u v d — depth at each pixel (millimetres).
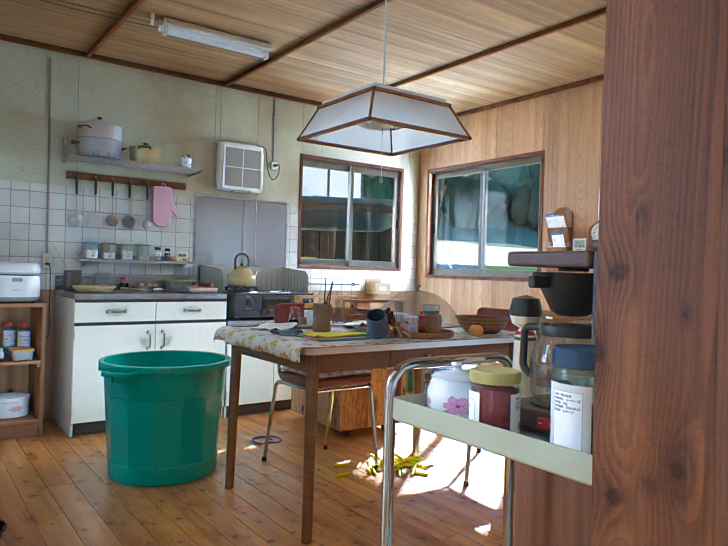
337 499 2718
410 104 2674
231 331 2688
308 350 2222
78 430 3638
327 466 3164
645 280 574
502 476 3090
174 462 2839
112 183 4142
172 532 2347
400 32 3556
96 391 3632
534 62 4002
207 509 2572
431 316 2648
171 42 3828
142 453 2811
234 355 2803
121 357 3165
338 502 2685
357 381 3074
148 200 4323
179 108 4436
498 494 2838
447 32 3539
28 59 3895
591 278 886
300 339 2464
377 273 5469
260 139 4800
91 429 3678
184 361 3331
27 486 2795
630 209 587
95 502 2624
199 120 4521
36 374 3710
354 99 2676
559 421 744
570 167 4422
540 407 911
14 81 3854
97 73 4123
